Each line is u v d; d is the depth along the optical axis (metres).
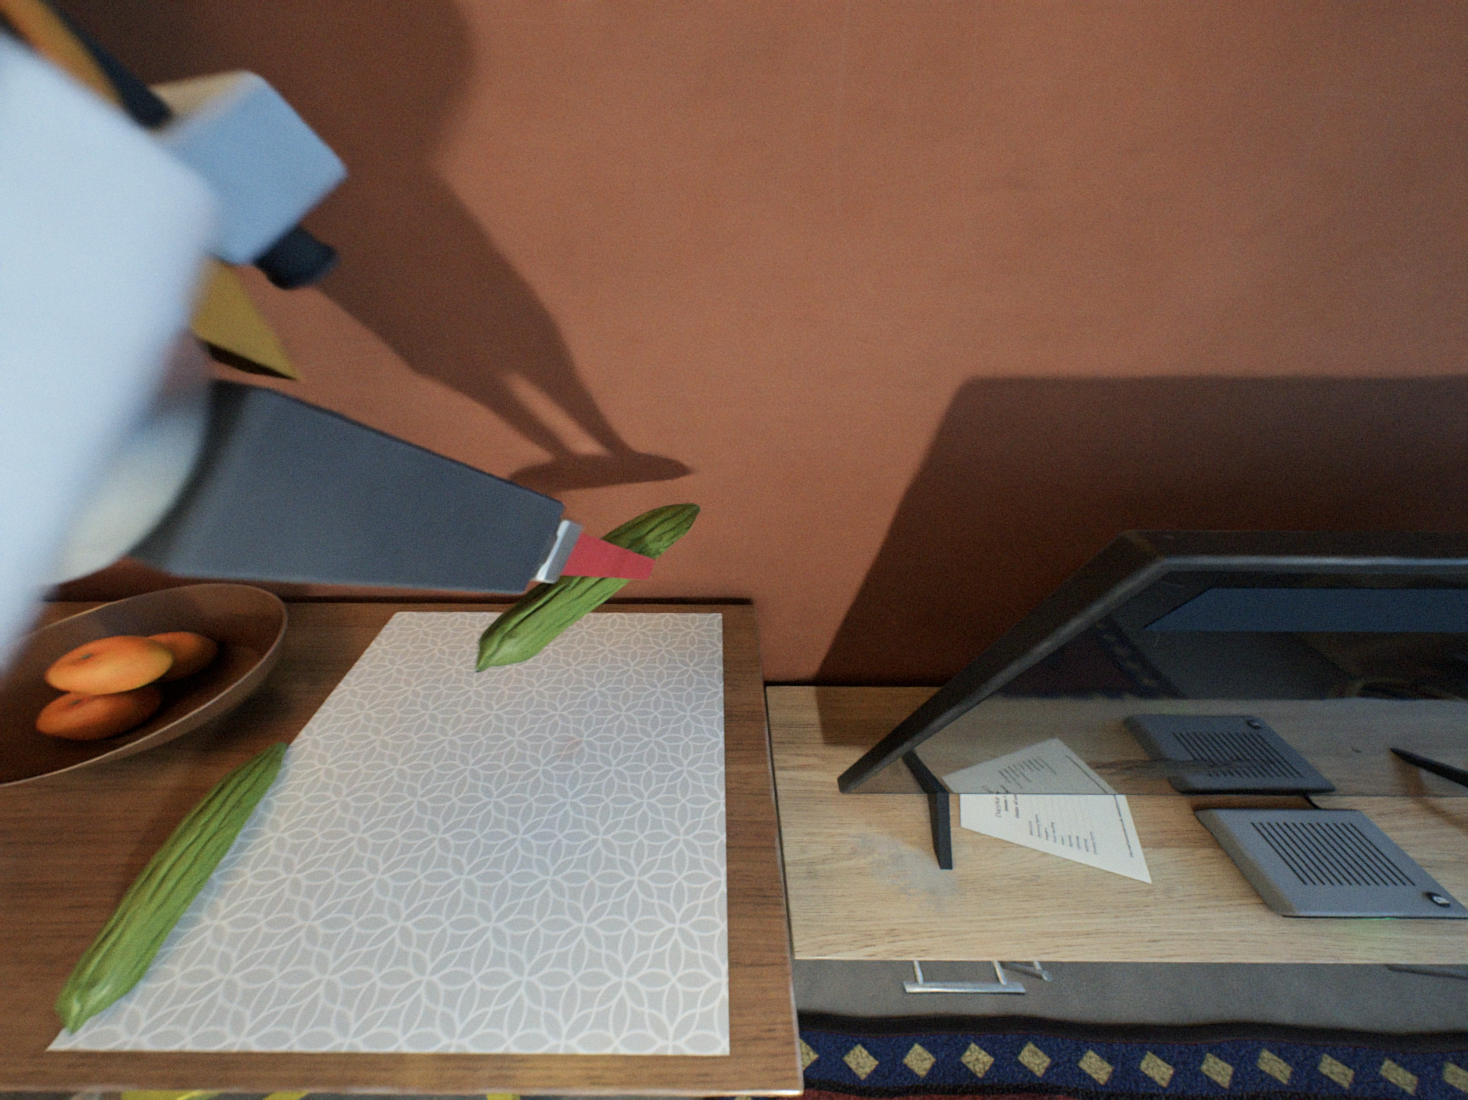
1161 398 0.325
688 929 0.291
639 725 0.407
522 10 0.183
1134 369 0.307
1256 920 0.503
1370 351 0.296
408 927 0.292
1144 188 0.228
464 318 0.282
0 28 0.060
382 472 0.093
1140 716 0.306
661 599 0.556
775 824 0.343
